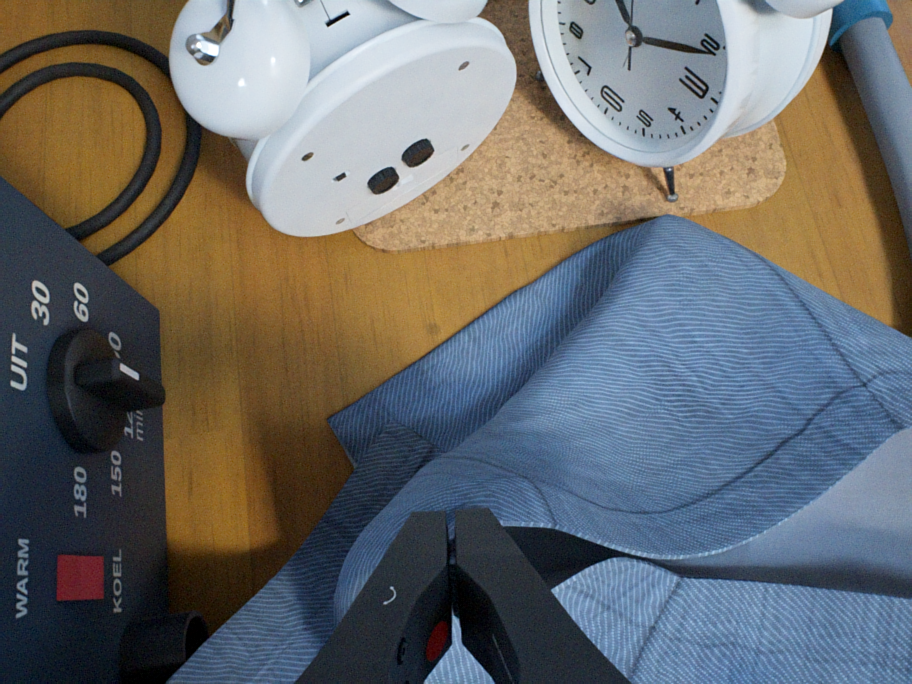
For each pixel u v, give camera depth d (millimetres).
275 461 319
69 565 227
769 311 288
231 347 336
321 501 313
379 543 218
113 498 266
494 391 321
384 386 324
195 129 367
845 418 260
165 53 390
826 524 282
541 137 359
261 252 351
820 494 249
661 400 289
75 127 378
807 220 343
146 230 350
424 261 346
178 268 350
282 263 349
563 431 284
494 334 329
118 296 297
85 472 249
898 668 238
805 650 244
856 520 283
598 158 354
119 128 377
